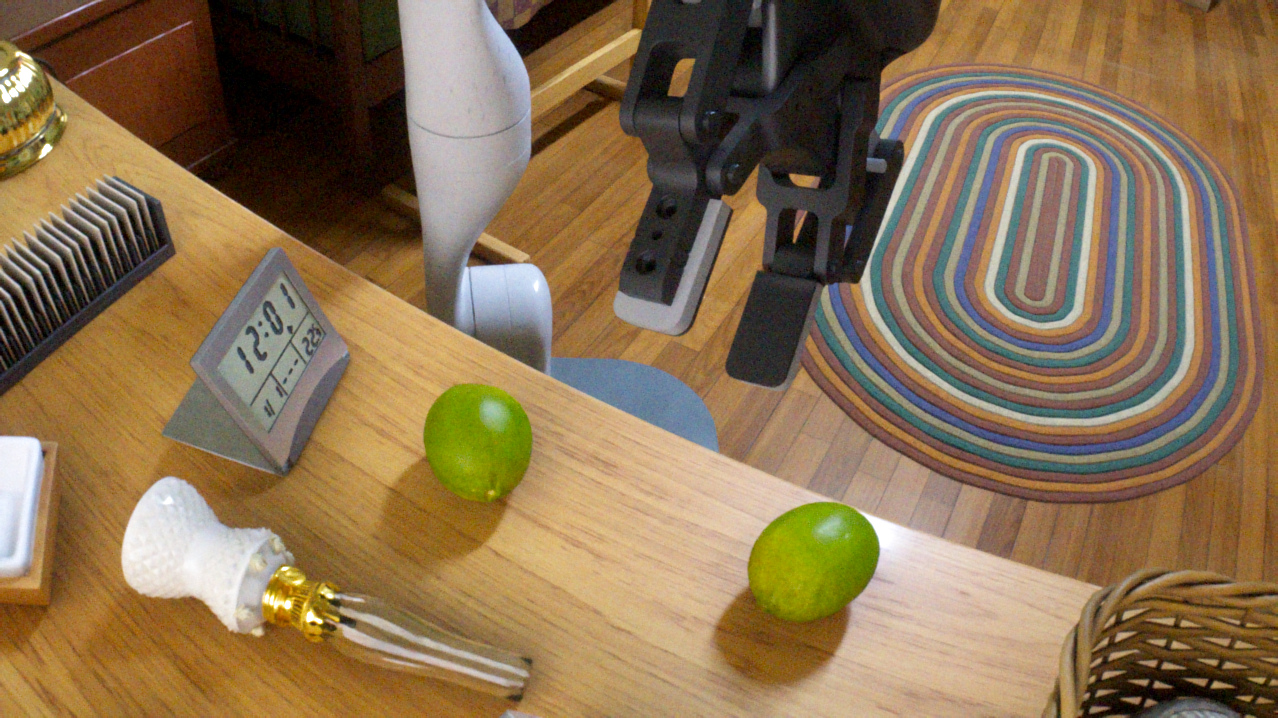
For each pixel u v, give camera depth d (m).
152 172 0.643
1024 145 2.247
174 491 0.338
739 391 1.472
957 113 2.370
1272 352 1.569
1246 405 1.433
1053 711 0.244
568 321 1.588
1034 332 1.627
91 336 0.479
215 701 0.294
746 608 0.387
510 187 0.663
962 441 1.382
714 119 0.230
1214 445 1.349
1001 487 1.292
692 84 0.230
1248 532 1.172
